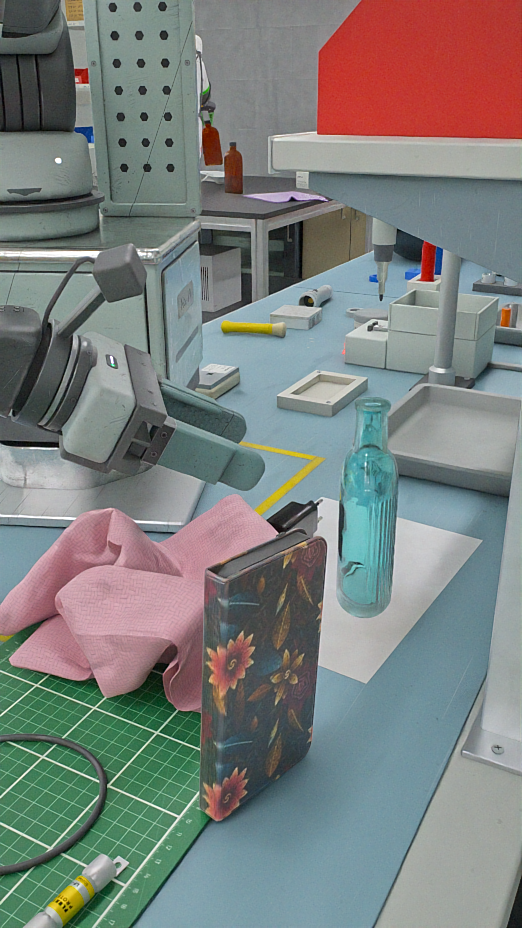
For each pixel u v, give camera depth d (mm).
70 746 514
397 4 471
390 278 1816
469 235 464
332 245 4644
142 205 896
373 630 633
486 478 834
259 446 962
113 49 839
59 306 748
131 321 747
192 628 505
